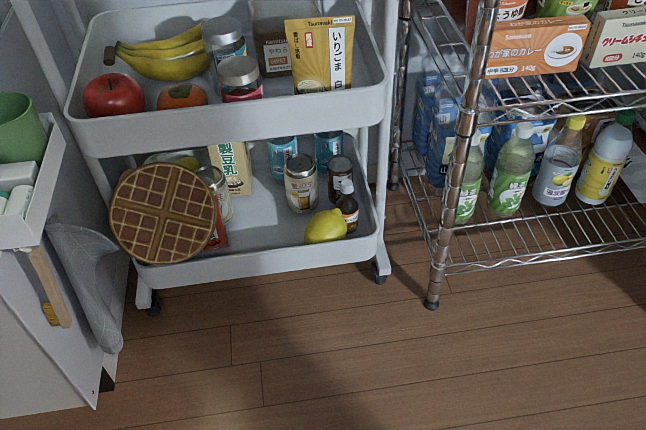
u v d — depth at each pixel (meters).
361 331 1.104
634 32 0.796
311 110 0.782
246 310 1.147
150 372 1.059
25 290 0.734
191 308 1.155
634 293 1.143
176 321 1.134
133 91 0.782
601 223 1.276
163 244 0.943
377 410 0.993
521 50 0.790
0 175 0.643
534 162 1.120
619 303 1.128
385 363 1.055
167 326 1.127
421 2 1.065
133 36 0.985
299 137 1.209
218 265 1.002
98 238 0.830
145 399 1.022
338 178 1.090
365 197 1.120
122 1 0.980
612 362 1.041
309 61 0.774
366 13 0.936
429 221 1.298
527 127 0.972
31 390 0.867
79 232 0.809
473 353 1.063
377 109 0.802
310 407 1.001
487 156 1.159
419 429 0.967
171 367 1.064
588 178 1.090
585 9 0.813
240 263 1.007
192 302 1.165
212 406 1.008
